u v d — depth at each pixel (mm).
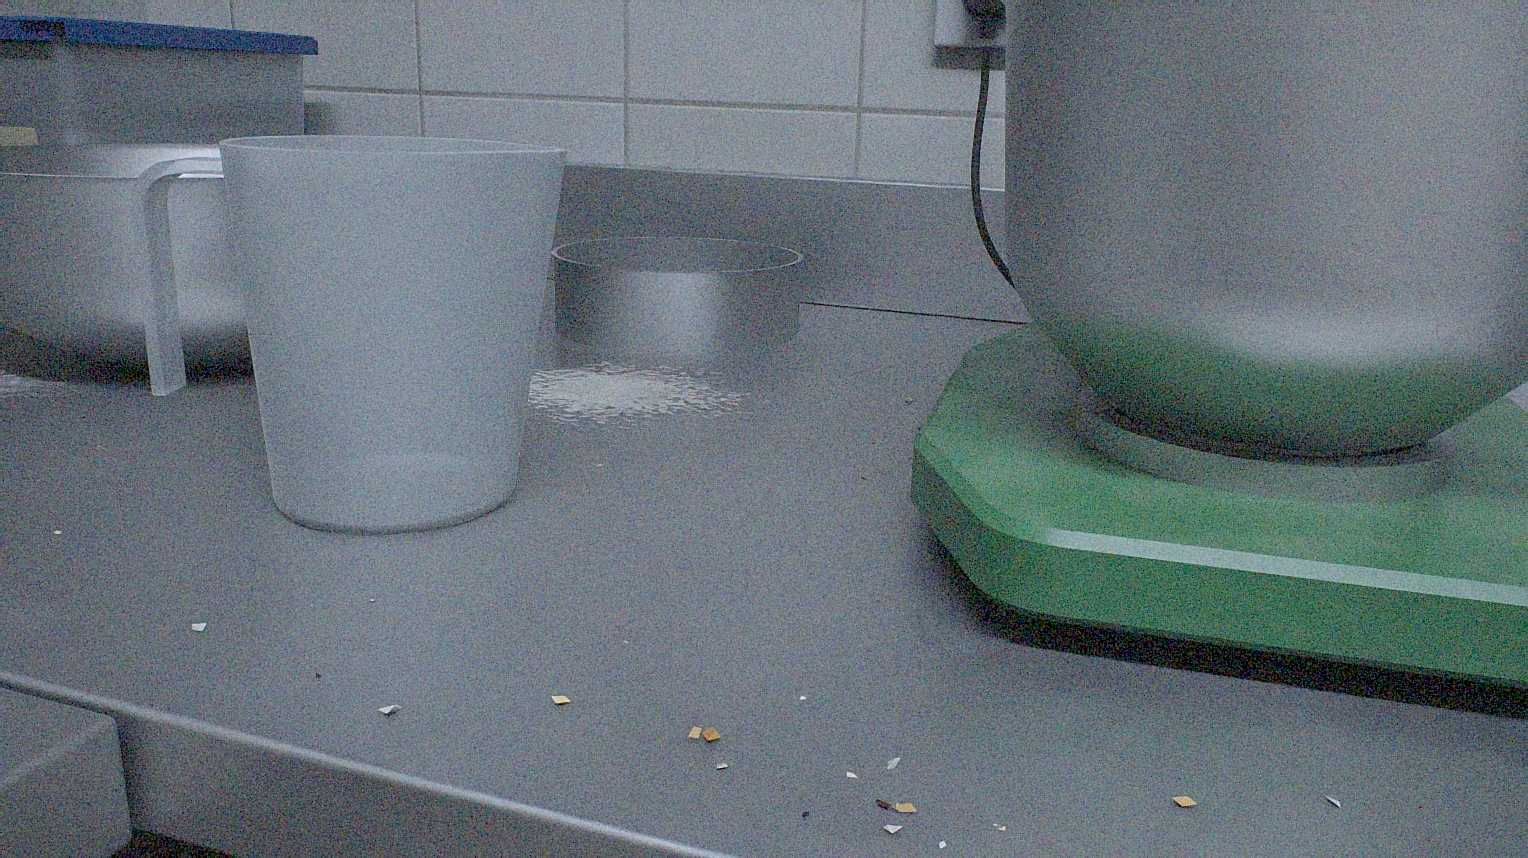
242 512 462
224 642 357
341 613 379
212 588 394
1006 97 428
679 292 742
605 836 275
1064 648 371
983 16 834
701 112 956
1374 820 288
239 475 503
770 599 399
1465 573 331
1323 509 379
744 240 947
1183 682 352
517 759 301
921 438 447
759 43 926
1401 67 314
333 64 1061
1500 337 344
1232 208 340
